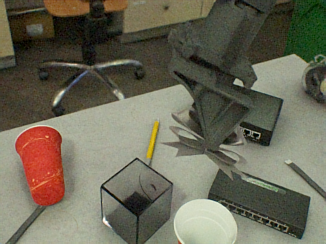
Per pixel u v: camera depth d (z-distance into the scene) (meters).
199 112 0.434
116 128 0.782
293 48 1.927
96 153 0.726
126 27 2.543
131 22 2.540
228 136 0.482
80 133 0.764
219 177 0.668
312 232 0.626
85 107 2.132
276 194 0.648
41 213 0.620
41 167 0.610
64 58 2.486
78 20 1.877
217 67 0.417
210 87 0.406
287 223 0.607
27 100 2.145
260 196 0.643
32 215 0.608
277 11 3.217
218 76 0.498
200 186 0.683
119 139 0.758
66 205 0.634
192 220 0.529
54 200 0.624
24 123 2.003
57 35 2.699
